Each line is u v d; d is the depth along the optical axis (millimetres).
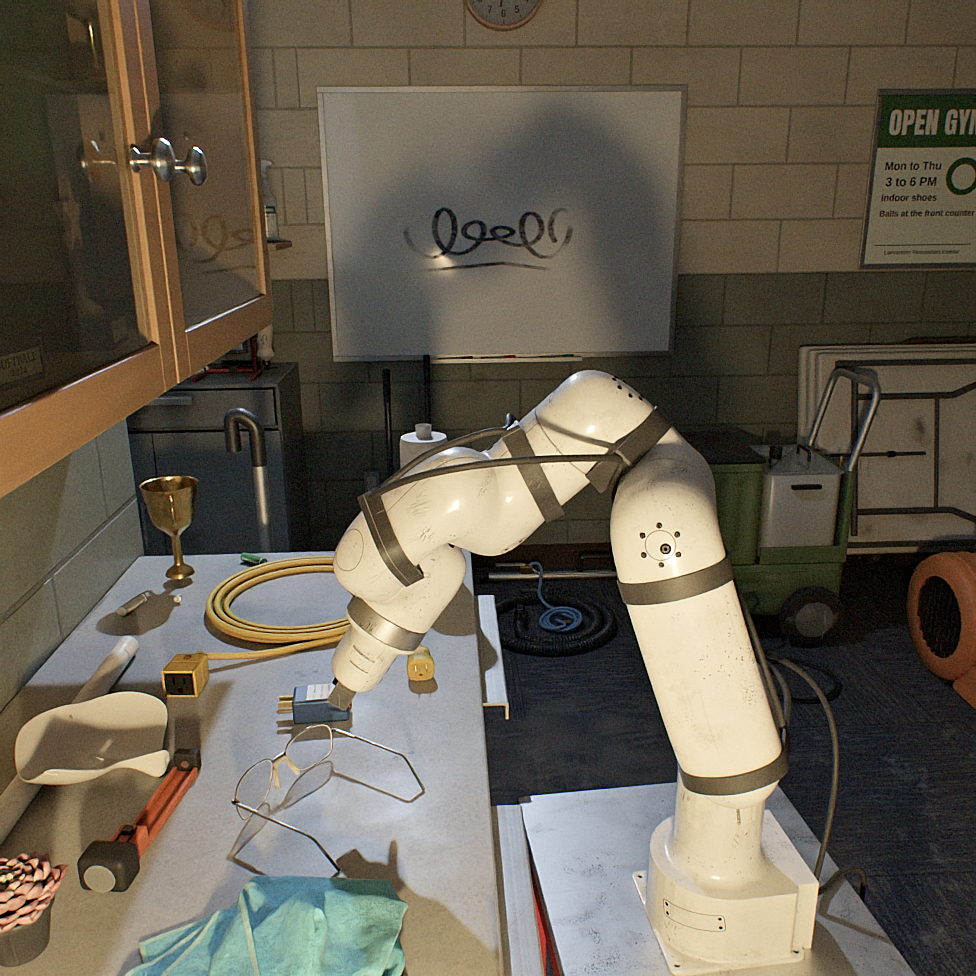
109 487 1346
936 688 2797
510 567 3787
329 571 1388
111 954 672
